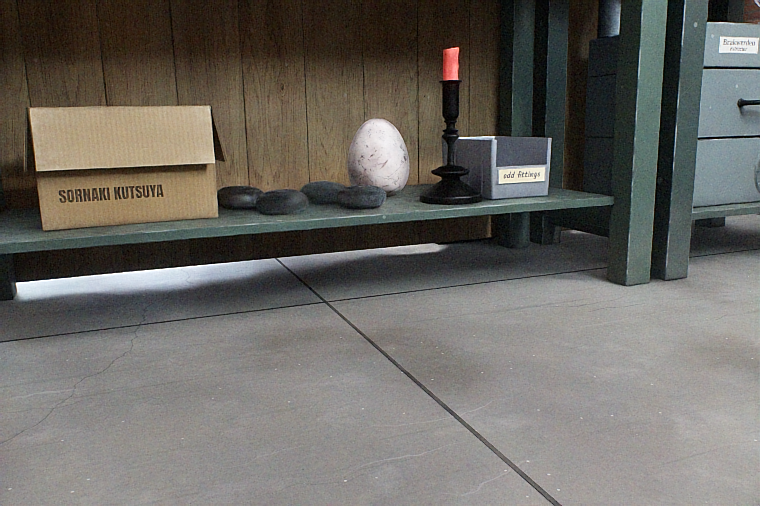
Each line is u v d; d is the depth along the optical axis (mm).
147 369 975
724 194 1574
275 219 1163
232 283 1484
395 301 1311
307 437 756
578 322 1155
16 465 707
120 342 1098
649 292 1339
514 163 1533
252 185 1596
